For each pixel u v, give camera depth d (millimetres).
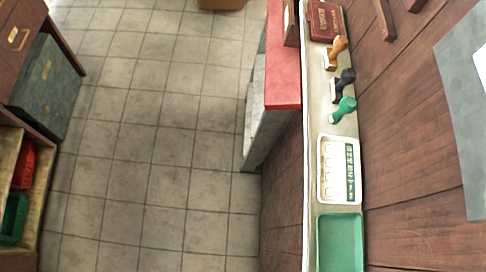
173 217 1257
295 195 756
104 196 1239
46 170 1142
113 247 1164
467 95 177
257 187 1365
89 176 1260
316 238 365
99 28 1569
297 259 676
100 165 1288
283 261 805
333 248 367
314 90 456
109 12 1623
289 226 792
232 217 1297
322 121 437
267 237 1090
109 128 1361
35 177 1121
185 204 1287
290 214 783
